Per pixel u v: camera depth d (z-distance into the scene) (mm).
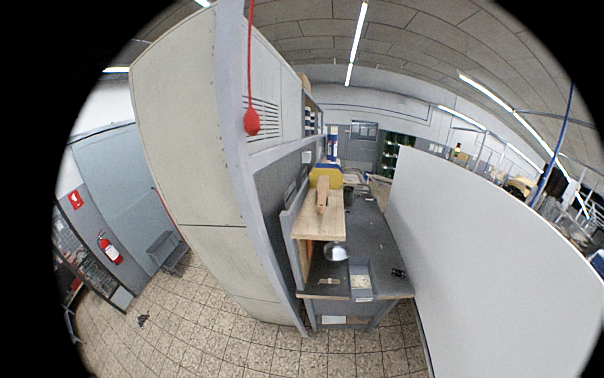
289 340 1130
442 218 563
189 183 331
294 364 965
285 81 489
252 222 351
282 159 529
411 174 836
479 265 349
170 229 1687
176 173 302
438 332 484
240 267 602
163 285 1249
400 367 945
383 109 3376
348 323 1130
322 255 829
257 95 330
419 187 752
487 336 252
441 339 453
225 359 868
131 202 897
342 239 417
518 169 3642
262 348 1032
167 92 140
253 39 179
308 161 870
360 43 1518
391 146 3961
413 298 760
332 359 1027
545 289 121
